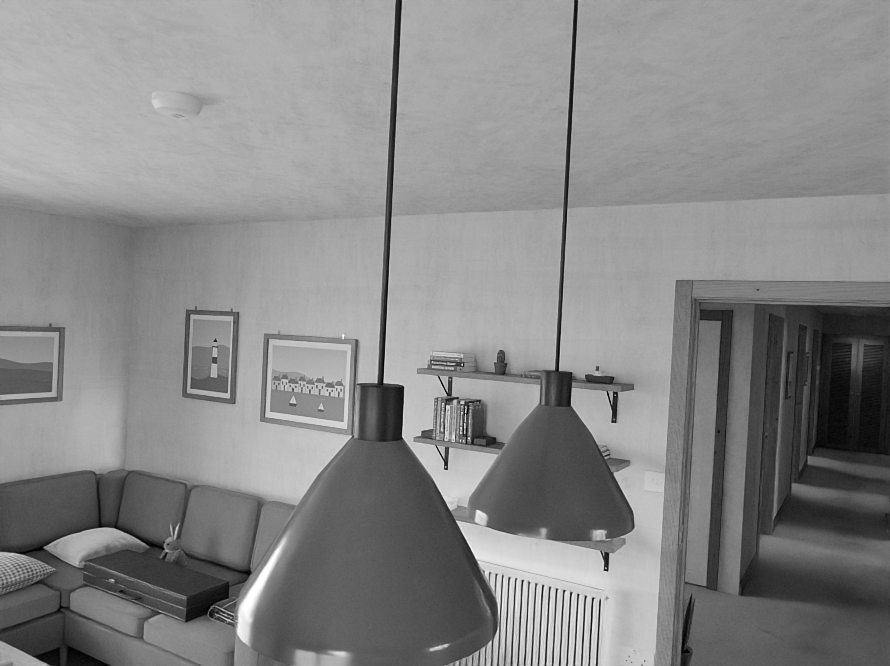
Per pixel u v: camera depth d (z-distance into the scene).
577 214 3.198
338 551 0.535
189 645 3.066
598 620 3.036
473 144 2.189
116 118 2.096
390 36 1.398
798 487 9.067
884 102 1.633
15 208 4.120
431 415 3.580
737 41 1.341
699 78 1.541
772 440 6.743
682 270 2.960
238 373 4.281
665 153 2.182
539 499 0.863
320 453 3.947
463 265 3.495
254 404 4.210
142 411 4.736
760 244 2.809
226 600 3.261
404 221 3.677
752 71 1.486
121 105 1.960
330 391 3.905
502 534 3.370
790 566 5.832
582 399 3.176
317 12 1.306
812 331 10.544
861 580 5.570
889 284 2.571
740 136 1.961
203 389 4.424
